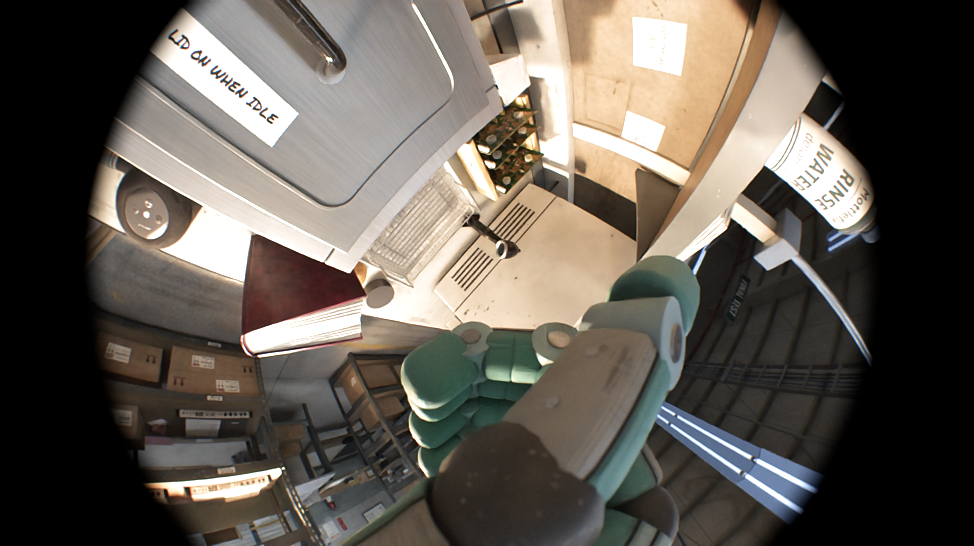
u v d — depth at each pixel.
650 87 0.248
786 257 0.178
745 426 0.967
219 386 0.622
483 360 0.055
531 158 0.483
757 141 0.058
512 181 0.486
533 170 0.664
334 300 0.211
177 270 0.464
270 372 1.227
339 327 0.234
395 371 2.374
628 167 0.453
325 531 1.764
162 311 0.416
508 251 0.501
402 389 2.028
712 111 0.188
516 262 0.587
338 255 0.165
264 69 0.051
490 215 0.667
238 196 0.079
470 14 0.234
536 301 0.531
